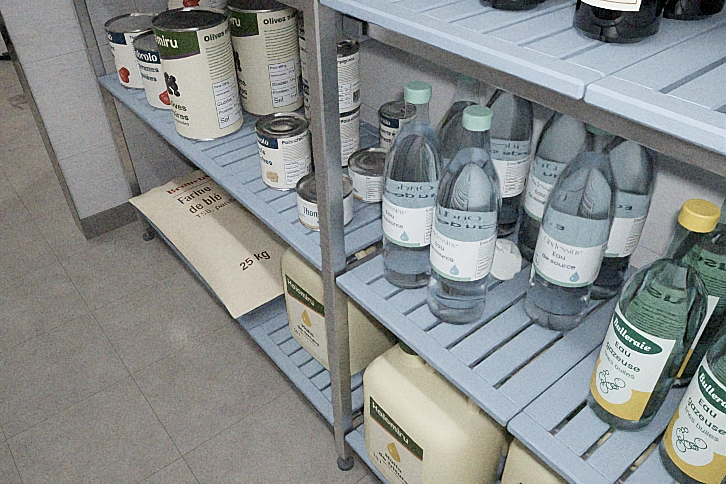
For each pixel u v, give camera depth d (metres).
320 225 0.883
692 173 0.814
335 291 0.947
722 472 0.592
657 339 0.591
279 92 1.341
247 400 1.429
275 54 1.287
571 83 0.451
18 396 1.447
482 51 0.507
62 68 1.659
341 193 0.846
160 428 1.369
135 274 1.808
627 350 0.622
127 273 1.813
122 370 1.508
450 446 0.898
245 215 1.570
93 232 1.952
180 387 1.463
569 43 0.513
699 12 0.579
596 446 0.697
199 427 1.370
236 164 1.205
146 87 1.397
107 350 1.563
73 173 1.822
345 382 1.100
